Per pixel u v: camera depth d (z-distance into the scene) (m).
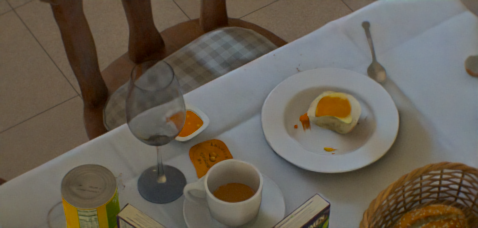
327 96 2.071
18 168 3.005
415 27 2.201
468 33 2.191
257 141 2.057
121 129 2.076
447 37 2.185
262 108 2.070
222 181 1.958
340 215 1.968
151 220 1.874
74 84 3.158
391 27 2.201
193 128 2.053
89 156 2.043
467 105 2.095
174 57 2.545
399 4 2.233
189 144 2.055
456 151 2.039
